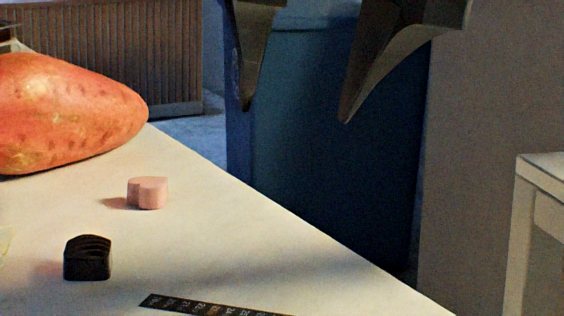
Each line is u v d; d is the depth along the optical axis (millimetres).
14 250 663
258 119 2743
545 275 856
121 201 757
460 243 2410
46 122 787
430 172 2484
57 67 805
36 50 4183
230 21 532
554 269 857
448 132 2405
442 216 2460
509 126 2216
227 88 3111
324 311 587
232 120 3057
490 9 2228
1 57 790
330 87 2755
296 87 2738
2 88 765
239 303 595
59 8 4183
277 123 2757
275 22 2656
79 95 810
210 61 4977
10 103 766
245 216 733
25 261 646
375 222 2893
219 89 4923
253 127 2752
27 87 775
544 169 816
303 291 612
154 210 741
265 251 671
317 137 2789
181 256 660
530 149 2166
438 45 2402
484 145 2296
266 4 434
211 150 4061
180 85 4510
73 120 803
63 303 589
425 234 2528
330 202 2852
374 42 506
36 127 783
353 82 532
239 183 803
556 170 814
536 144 2148
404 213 2901
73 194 770
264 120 2747
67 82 805
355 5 2698
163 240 686
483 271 2346
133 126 867
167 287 614
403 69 2775
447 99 2395
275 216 734
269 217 732
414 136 2837
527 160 841
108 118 833
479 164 2319
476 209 2345
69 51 4247
